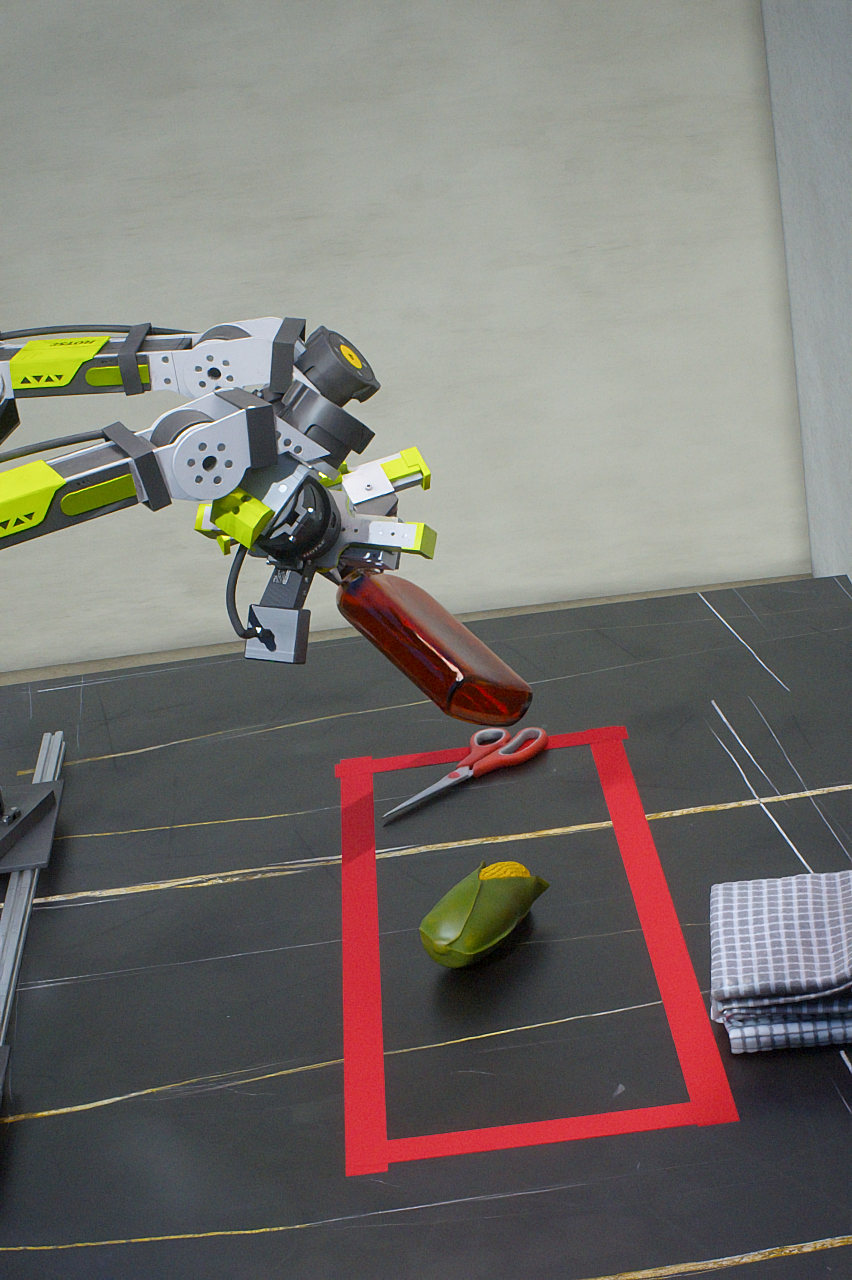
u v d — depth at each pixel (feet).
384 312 16.631
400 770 8.188
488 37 15.828
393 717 8.581
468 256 16.480
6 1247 5.991
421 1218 5.915
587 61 15.918
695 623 9.030
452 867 7.525
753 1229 5.718
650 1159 6.025
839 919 6.500
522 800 7.880
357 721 8.587
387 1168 6.121
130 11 15.660
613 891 7.270
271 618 6.353
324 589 17.485
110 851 7.901
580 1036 6.572
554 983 6.836
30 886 7.623
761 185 16.318
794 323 16.559
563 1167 6.038
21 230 16.281
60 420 16.876
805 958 6.387
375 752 8.339
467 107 16.032
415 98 15.994
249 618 6.371
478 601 17.562
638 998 6.712
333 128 16.064
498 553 17.411
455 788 8.016
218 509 6.141
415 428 16.997
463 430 17.014
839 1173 5.875
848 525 15.331
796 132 15.058
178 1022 6.881
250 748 8.490
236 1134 6.337
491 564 17.445
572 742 8.224
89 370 7.108
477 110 16.043
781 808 7.622
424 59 15.880
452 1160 6.121
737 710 8.306
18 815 7.887
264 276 16.492
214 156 16.117
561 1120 6.222
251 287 16.522
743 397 16.968
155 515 17.203
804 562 17.507
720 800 7.719
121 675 9.236
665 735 8.193
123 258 16.398
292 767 8.310
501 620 9.271
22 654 17.614
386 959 7.065
